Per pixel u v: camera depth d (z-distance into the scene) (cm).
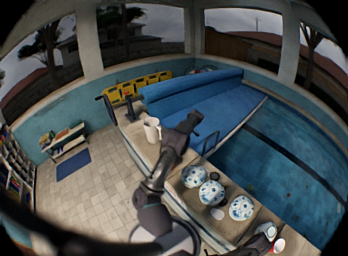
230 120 127.5
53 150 184.3
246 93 190.5
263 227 34.2
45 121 153.8
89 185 149.2
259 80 208.1
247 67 215.9
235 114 136.6
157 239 25.9
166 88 120.3
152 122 92.4
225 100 165.2
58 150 184.6
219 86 178.8
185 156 82.3
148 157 83.0
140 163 136.8
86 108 211.4
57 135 174.9
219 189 53.0
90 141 223.8
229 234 41.8
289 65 130.4
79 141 206.5
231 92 190.0
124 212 124.0
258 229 35.6
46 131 162.5
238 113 138.3
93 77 189.8
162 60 265.7
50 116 159.1
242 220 41.6
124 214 122.0
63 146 196.4
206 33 280.9
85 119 220.6
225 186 62.1
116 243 7.4
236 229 43.0
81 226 98.7
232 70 187.6
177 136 41.4
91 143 219.1
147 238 26.3
